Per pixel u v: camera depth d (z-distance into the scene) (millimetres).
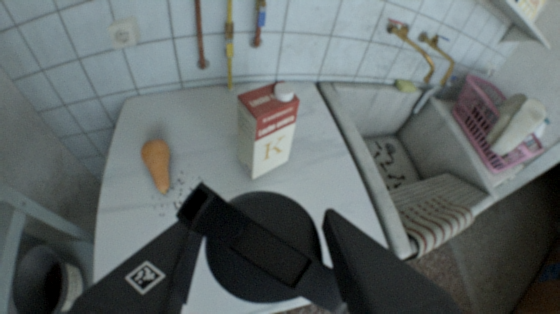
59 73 396
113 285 55
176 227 94
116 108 580
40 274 321
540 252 1273
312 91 666
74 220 611
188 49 508
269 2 455
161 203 398
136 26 391
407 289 62
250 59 590
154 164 394
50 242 407
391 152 974
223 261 97
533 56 591
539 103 407
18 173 358
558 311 545
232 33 454
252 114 317
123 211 370
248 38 531
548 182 2069
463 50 679
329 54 631
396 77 771
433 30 586
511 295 1018
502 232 1403
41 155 469
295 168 492
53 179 523
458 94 960
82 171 725
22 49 286
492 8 488
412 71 755
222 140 510
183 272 76
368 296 63
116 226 349
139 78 527
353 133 584
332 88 694
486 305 991
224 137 516
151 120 516
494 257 1243
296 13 495
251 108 321
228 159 482
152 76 539
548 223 1534
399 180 885
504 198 1669
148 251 76
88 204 736
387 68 722
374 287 65
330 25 542
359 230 99
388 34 591
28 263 290
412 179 899
